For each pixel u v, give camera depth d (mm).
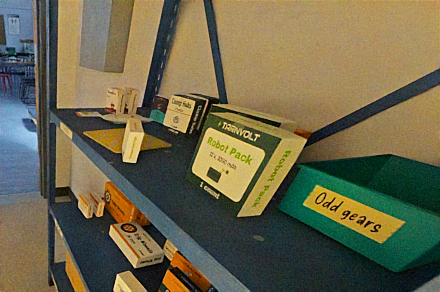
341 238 310
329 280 259
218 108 435
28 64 6183
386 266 277
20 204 2203
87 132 651
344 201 300
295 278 260
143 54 1008
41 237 1841
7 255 1671
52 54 797
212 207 371
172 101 664
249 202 338
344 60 461
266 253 291
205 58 739
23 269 1574
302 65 522
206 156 396
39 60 1668
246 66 630
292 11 524
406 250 261
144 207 398
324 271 270
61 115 810
